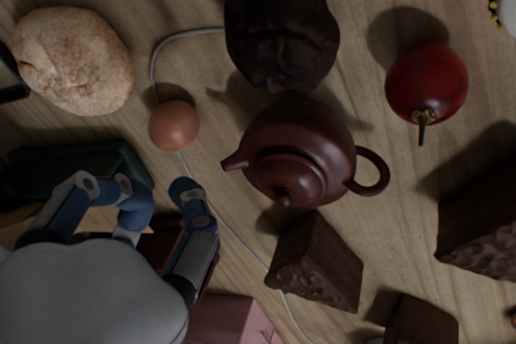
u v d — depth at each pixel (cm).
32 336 16.3
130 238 29.0
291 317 67.7
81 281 17.7
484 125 34.8
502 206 33.7
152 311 18.6
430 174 39.9
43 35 35.3
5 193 47.6
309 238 45.2
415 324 52.4
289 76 28.0
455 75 27.4
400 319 52.7
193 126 39.8
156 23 36.4
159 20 36.1
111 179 27.0
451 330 54.0
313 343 72.8
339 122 34.4
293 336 73.3
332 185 35.3
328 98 37.1
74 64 35.8
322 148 33.0
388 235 47.7
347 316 63.2
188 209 27.3
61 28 35.0
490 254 35.1
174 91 41.3
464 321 55.8
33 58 36.3
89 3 36.8
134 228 29.2
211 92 40.1
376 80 34.6
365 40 32.5
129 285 18.2
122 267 18.4
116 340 17.1
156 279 19.6
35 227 20.6
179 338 20.0
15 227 46.3
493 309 52.2
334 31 27.7
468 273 48.6
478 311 53.3
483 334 56.7
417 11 29.9
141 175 49.7
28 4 38.7
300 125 32.6
